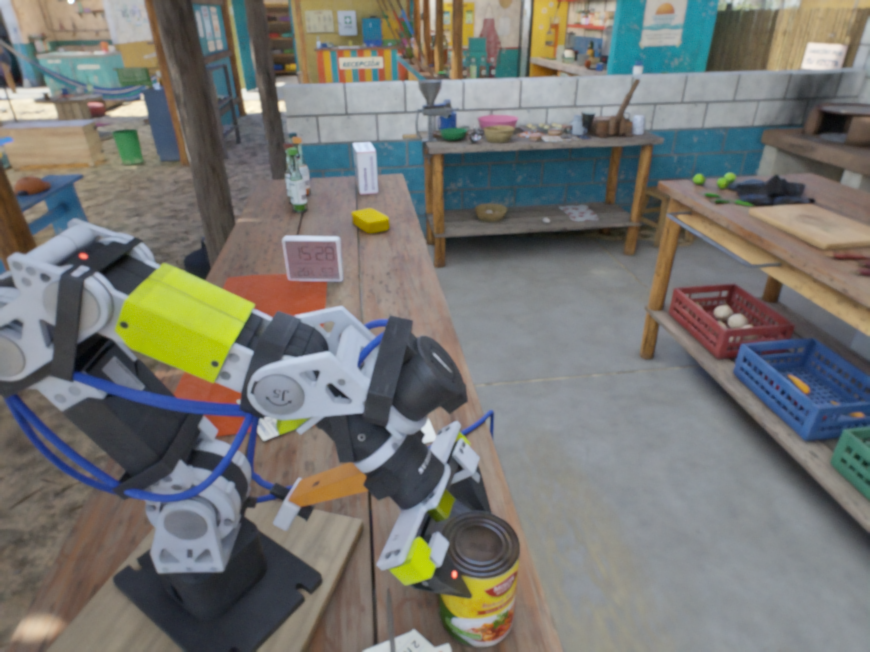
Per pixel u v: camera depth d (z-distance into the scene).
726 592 1.651
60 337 0.382
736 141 4.215
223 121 8.290
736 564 1.733
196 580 0.506
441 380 0.425
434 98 3.382
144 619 0.544
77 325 0.379
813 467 1.720
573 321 3.105
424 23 7.195
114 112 10.242
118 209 5.044
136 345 0.399
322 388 0.411
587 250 4.023
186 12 1.773
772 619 1.576
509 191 4.175
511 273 3.687
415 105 3.795
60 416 2.430
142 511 0.682
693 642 1.522
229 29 8.867
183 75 1.839
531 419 2.363
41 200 3.834
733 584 1.673
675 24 5.371
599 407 2.428
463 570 0.489
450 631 0.537
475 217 3.958
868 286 1.476
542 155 4.077
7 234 3.027
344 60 11.646
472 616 0.507
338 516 0.653
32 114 10.181
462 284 3.548
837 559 1.744
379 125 3.829
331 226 1.592
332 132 3.811
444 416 0.834
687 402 2.451
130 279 0.405
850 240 1.707
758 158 4.306
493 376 2.646
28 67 13.890
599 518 1.898
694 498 1.969
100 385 0.404
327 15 12.754
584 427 2.313
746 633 1.542
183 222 4.702
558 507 1.942
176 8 1.749
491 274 3.677
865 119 3.534
